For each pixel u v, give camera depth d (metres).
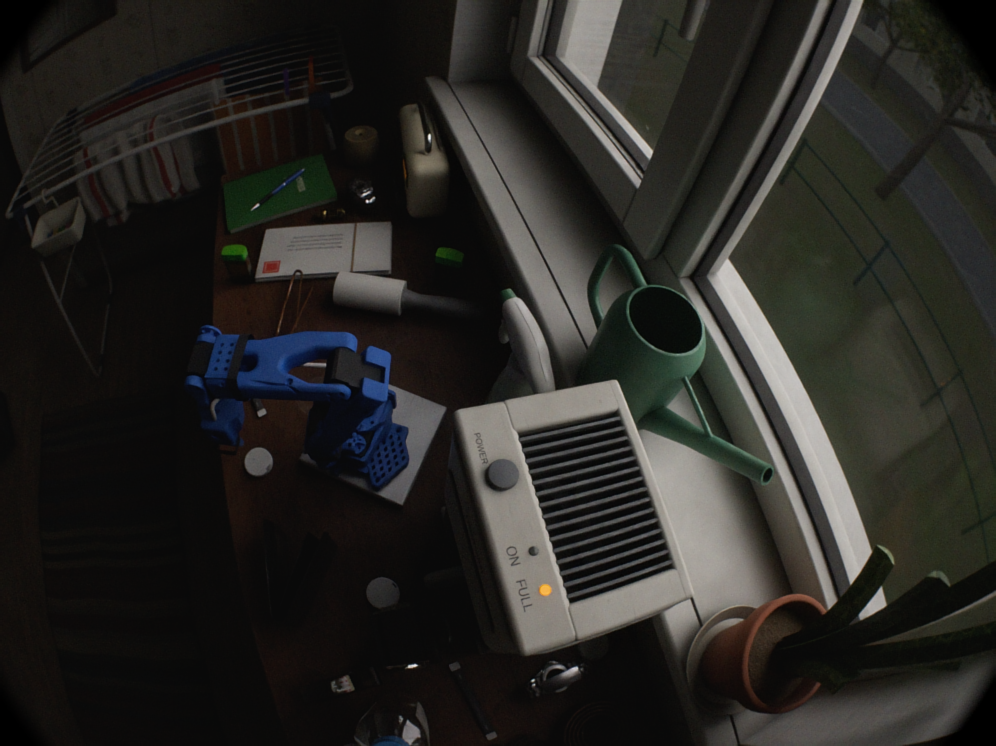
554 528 0.352
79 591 1.133
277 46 1.168
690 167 0.475
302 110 1.110
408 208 0.833
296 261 0.783
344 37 1.336
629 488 0.417
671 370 0.436
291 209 0.842
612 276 0.646
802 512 0.456
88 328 1.614
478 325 0.779
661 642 0.452
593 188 0.714
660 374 0.438
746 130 0.402
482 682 0.537
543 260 0.647
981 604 0.194
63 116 0.975
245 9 1.085
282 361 0.425
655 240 0.574
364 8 1.259
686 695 0.411
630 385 0.464
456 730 0.501
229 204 0.837
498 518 0.350
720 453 0.409
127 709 0.976
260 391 0.414
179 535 1.316
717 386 0.554
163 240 1.753
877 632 0.234
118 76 1.036
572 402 0.401
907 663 0.202
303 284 0.779
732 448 0.403
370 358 0.442
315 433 0.499
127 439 1.433
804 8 0.261
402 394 0.690
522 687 0.517
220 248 0.798
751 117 0.388
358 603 0.566
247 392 0.416
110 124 0.926
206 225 1.799
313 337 0.438
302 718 0.480
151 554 1.269
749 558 0.484
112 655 1.061
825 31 0.270
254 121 1.081
